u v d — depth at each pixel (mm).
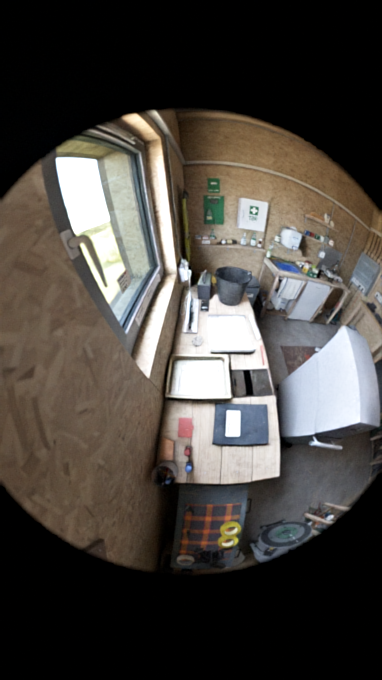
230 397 657
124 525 161
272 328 1935
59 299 142
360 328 1357
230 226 1455
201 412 677
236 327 1009
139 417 415
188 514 426
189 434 601
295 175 583
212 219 1351
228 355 873
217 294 1273
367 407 243
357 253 980
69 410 155
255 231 1441
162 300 796
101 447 211
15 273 67
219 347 913
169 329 848
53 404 128
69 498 81
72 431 151
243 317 1028
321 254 1325
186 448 542
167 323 791
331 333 1782
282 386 1243
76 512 72
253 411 633
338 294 1813
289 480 747
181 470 503
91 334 217
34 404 97
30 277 89
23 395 84
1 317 60
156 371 609
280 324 1975
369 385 294
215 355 811
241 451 535
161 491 585
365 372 339
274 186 847
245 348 824
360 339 455
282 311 1986
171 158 453
